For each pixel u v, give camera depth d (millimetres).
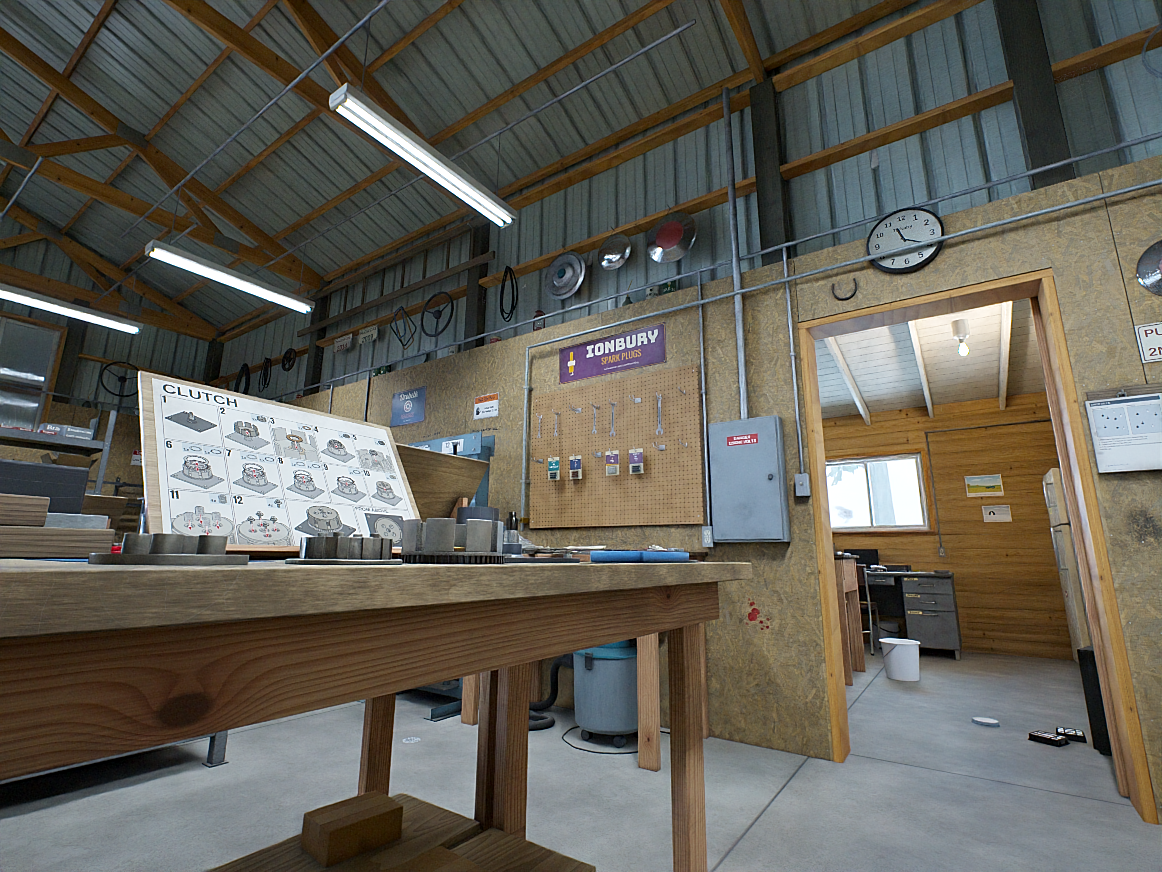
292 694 469
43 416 5844
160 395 833
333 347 5773
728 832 1787
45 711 344
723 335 3103
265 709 450
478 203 3472
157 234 6020
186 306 7213
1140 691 1931
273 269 5569
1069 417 2181
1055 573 5097
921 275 2581
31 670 342
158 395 830
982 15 2765
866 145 2924
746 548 2810
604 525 3292
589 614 838
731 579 1149
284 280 6325
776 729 2574
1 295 4731
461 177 3235
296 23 3745
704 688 2762
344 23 3686
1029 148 2459
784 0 3117
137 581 335
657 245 3480
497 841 1287
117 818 1829
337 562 504
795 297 2907
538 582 642
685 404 3134
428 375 4552
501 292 4216
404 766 2319
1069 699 3530
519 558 806
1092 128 2424
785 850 1678
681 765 1129
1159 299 2092
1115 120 2395
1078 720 3065
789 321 2881
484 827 1379
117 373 6526
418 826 1354
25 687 338
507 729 1396
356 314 5632
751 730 2635
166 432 801
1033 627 5114
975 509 5532
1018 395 5504
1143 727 1910
